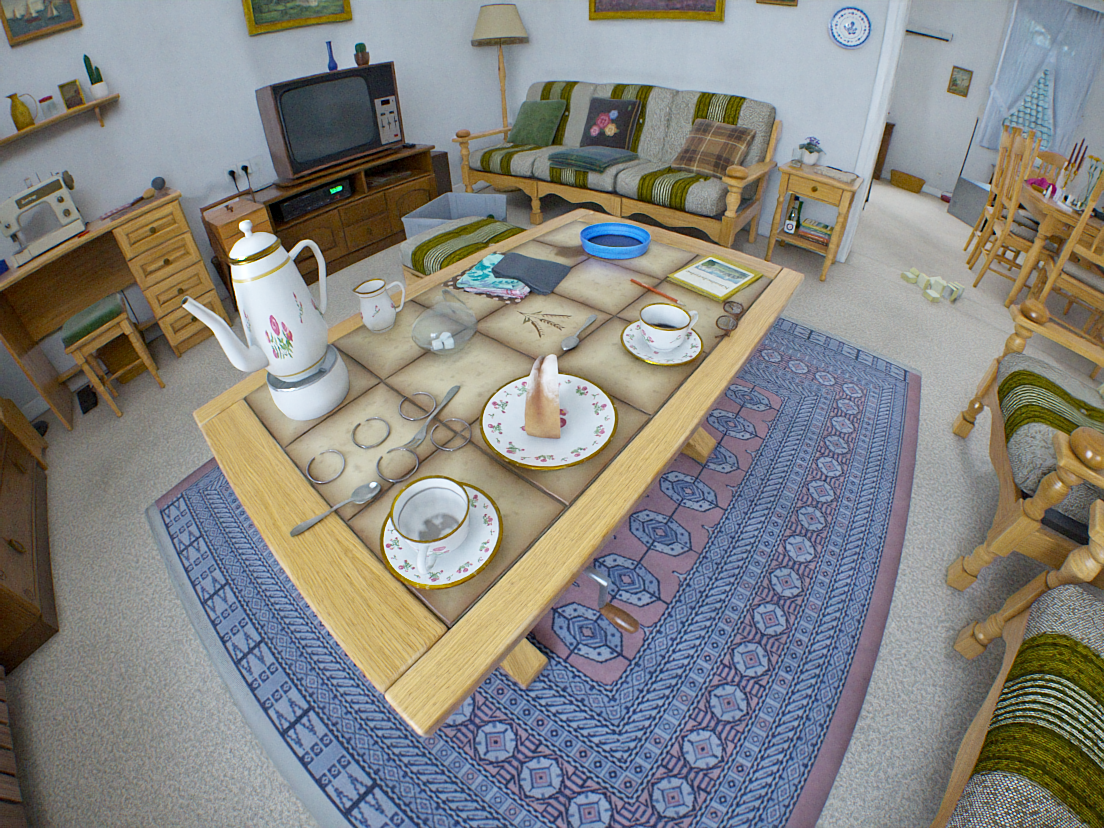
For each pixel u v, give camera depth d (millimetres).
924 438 1356
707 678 855
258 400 696
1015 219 2256
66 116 1091
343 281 2286
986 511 1106
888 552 1041
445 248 1487
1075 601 472
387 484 566
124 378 1679
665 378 717
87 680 726
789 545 1087
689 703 818
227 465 586
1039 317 956
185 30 1381
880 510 1144
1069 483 613
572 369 737
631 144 2551
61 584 911
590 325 833
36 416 1517
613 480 569
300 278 568
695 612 972
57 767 546
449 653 408
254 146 2008
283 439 627
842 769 676
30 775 507
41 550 941
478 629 428
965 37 3076
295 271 556
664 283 959
